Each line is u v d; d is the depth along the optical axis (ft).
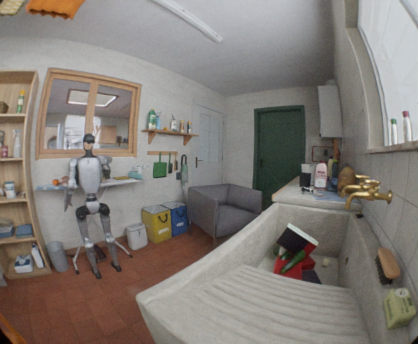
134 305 2.787
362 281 0.835
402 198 0.812
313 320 0.642
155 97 6.897
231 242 1.689
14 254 1.912
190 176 9.147
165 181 7.772
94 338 1.357
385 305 0.321
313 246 2.117
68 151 4.289
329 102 5.379
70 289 2.452
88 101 4.673
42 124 3.332
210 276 1.305
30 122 2.635
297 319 0.705
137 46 4.889
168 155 7.829
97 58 4.363
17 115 1.927
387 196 1.121
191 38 4.786
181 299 0.902
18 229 2.131
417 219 0.487
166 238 6.525
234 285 1.232
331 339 0.390
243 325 0.689
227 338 0.559
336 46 3.416
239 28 4.135
